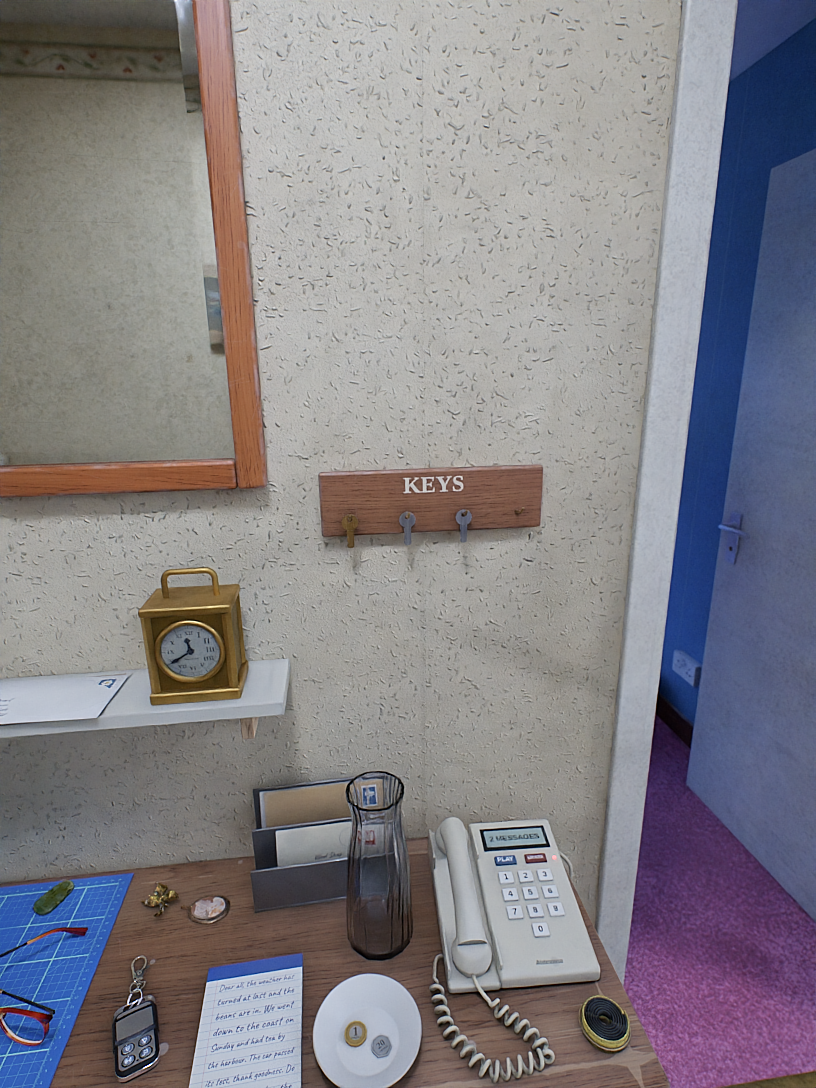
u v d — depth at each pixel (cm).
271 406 66.7
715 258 203.5
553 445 72.1
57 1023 60.3
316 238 62.6
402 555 73.5
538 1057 56.7
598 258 66.8
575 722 83.6
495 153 62.6
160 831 80.0
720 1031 131.3
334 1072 54.1
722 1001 137.5
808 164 144.6
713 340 206.7
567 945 65.2
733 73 187.1
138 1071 55.5
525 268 66.1
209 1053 56.9
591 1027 57.8
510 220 64.5
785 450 156.8
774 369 158.9
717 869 174.3
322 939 69.1
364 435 68.9
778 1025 132.2
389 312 65.6
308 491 69.9
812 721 153.2
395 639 76.6
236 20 56.6
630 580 77.3
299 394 66.7
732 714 183.3
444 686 79.4
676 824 191.9
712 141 63.6
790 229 151.0
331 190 61.6
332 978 64.6
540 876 72.4
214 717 64.5
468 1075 55.4
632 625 78.8
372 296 64.9
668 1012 135.4
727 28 60.8
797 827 160.2
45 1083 55.1
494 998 62.2
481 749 82.8
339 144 60.5
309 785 78.5
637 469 74.3
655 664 80.9
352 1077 54.3
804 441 150.6
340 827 75.9
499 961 63.2
